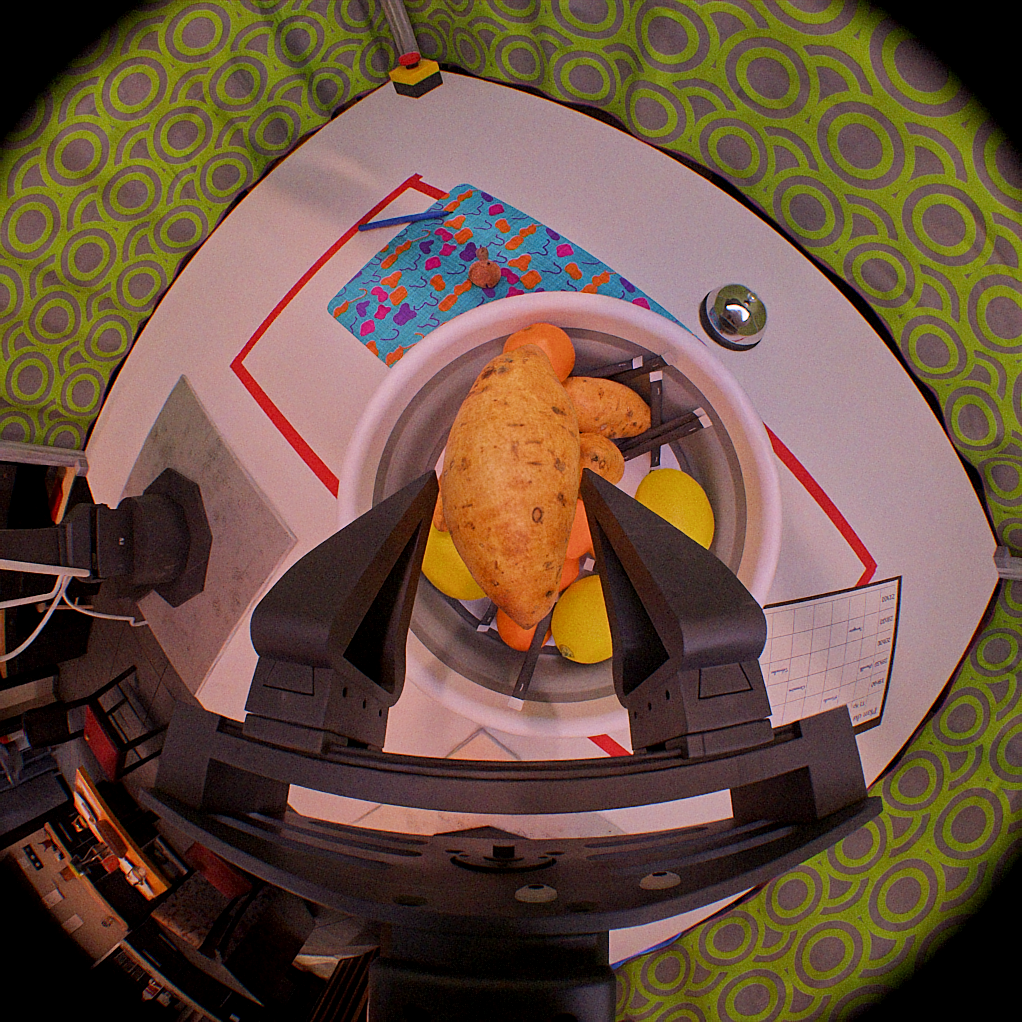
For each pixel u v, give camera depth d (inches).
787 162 10.28
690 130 12.57
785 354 14.01
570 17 8.98
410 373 11.10
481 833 14.33
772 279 14.07
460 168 16.03
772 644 13.71
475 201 15.76
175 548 15.41
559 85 14.20
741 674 2.35
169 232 15.67
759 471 9.95
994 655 9.50
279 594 2.68
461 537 4.78
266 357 16.95
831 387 13.67
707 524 11.08
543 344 10.17
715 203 14.42
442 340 10.86
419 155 16.37
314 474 16.36
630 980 11.73
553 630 12.21
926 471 12.74
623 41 9.43
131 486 17.79
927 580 12.58
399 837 2.68
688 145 13.62
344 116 17.34
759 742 2.01
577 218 15.24
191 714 2.17
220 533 16.57
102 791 58.40
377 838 2.65
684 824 13.93
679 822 13.97
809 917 8.44
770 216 13.90
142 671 58.97
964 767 7.38
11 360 9.88
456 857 2.06
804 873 11.37
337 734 2.40
